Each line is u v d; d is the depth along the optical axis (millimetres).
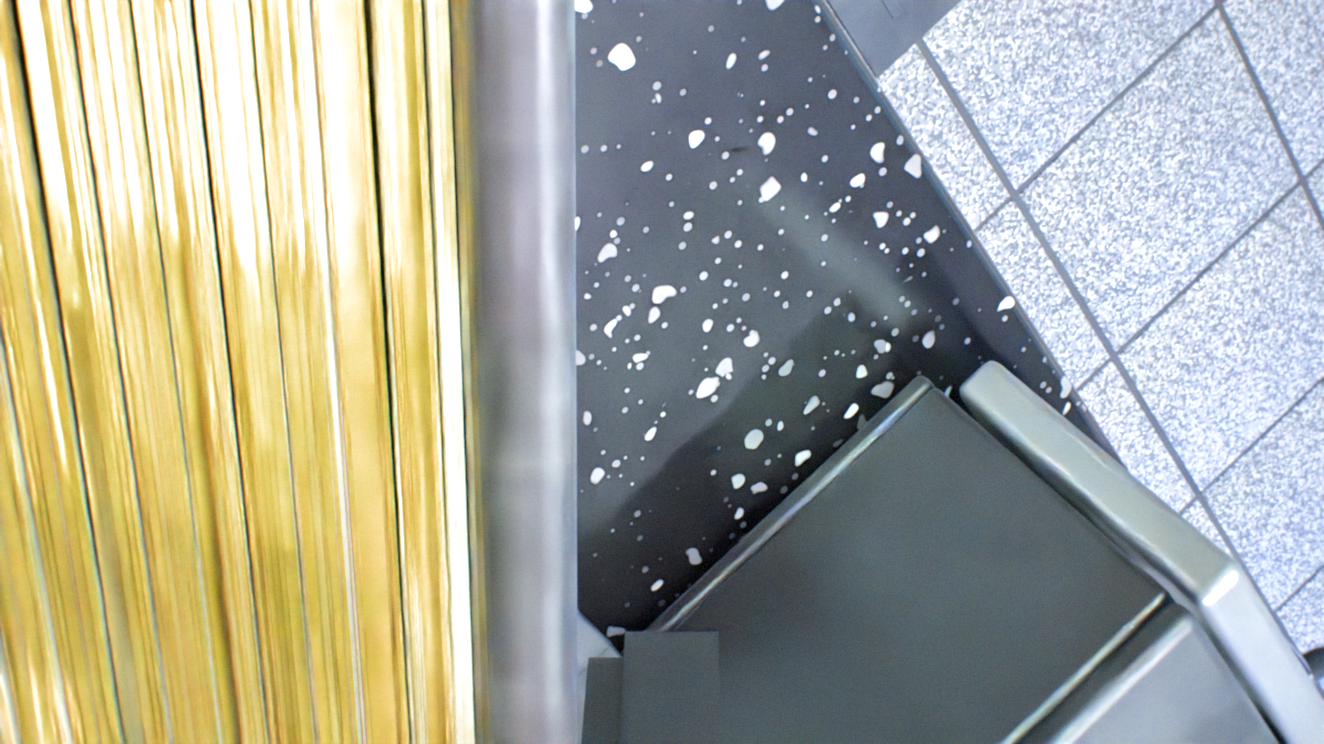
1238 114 1681
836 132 473
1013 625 458
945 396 505
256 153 84
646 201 457
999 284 519
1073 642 449
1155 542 456
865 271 496
